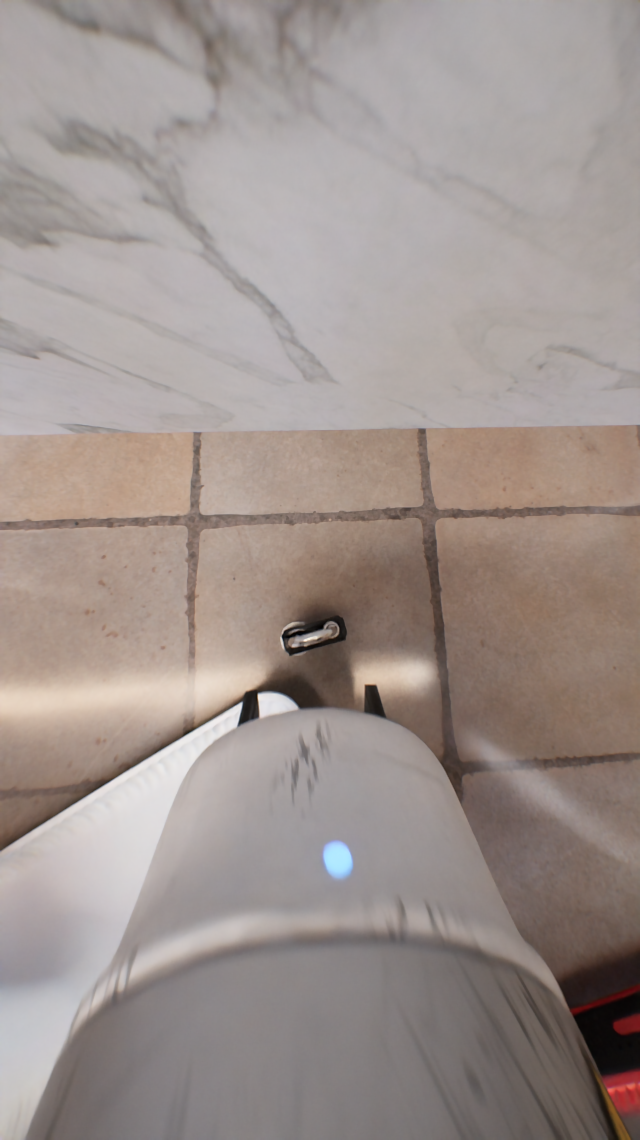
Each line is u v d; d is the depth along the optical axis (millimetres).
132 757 188
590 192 101
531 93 82
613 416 220
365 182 97
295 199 101
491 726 196
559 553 214
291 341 152
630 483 224
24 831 180
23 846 164
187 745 177
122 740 189
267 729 90
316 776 75
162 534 209
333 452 221
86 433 218
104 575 203
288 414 205
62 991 164
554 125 87
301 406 198
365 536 212
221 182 96
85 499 211
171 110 82
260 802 71
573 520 218
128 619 200
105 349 152
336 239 112
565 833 188
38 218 103
